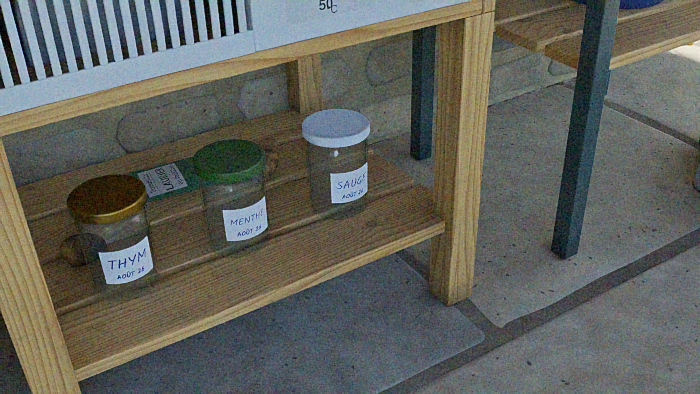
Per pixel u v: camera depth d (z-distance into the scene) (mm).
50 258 928
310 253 918
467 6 802
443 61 866
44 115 605
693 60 1771
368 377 925
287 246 932
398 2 749
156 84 647
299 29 701
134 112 1152
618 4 916
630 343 961
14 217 630
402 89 1432
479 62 850
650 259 1114
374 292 1066
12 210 626
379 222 972
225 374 935
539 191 1284
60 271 900
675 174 1320
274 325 1011
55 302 850
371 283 1083
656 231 1173
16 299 666
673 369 919
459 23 819
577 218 1082
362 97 1386
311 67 1225
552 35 1044
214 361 955
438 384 911
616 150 1400
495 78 1549
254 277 881
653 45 1006
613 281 1072
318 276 887
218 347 977
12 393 914
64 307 844
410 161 1385
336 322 1013
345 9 718
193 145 1170
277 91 1270
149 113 1161
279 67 1259
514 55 1560
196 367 947
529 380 912
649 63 1760
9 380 933
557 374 919
